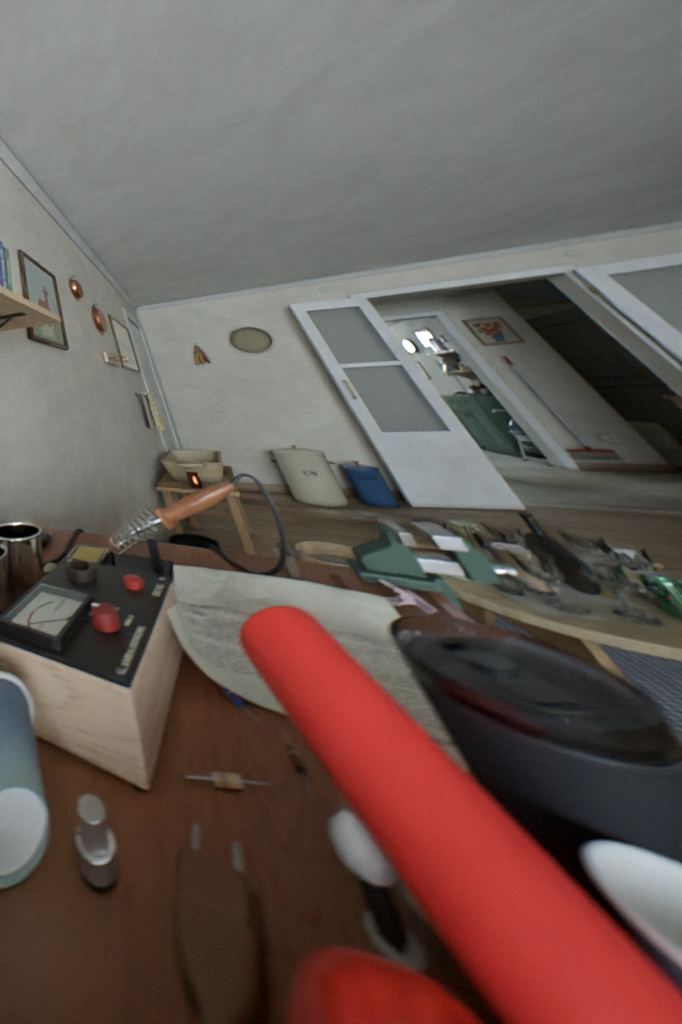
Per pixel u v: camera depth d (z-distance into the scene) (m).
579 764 0.145
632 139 1.603
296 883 0.163
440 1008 0.102
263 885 0.163
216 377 3.453
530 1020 0.102
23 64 1.121
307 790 0.201
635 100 1.377
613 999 0.099
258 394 3.231
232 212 2.089
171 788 0.205
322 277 3.362
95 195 1.854
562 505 2.289
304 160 1.647
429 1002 0.103
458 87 1.281
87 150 1.518
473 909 0.117
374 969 0.109
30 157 1.546
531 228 2.489
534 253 2.783
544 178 1.881
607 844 0.134
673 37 1.127
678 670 0.971
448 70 1.210
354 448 2.777
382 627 0.332
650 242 2.526
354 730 0.161
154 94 1.253
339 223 2.287
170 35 1.051
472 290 4.007
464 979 0.132
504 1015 0.106
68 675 0.242
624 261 2.460
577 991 0.101
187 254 2.677
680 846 0.131
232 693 0.263
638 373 3.543
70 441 1.099
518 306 4.583
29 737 0.206
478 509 2.284
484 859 0.123
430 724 0.236
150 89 1.232
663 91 1.340
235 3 0.973
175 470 1.918
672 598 0.912
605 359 3.774
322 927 0.149
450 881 0.123
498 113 1.413
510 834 0.129
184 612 0.367
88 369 1.558
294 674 0.187
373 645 0.311
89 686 0.234
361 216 2.207
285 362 3.241
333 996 0.105
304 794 0.199
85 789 0.206
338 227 2.342
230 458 3.120
